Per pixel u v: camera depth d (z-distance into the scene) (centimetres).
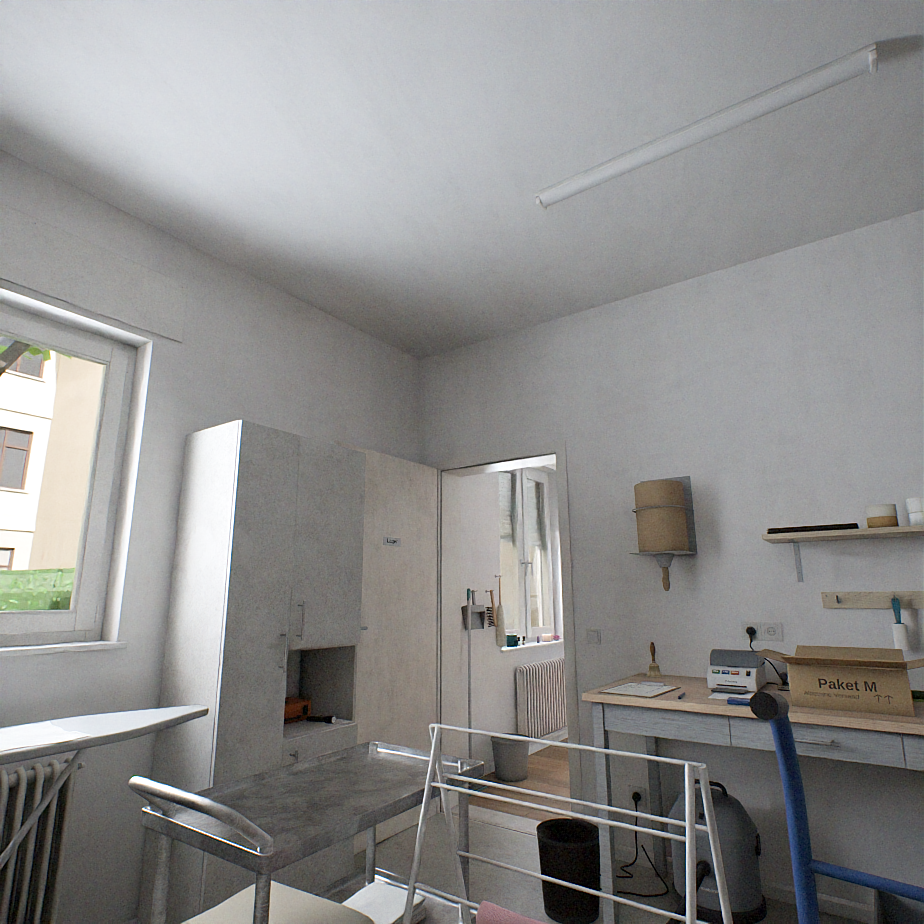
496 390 380.1
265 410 307.4
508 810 352.2
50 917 195.0
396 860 286.8
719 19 174.5
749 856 227.3
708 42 181.8
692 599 288.7
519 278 316.6
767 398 285.3
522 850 296.9
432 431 405.5
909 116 210.7
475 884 262.4
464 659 421.4
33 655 210.1
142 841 231.4
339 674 284.3
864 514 254.5
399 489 356.9
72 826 213.0
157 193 247.8
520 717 460.5
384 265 303.1
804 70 191.8
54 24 174.5
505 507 540.9
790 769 77.8
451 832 121.9
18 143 220.0
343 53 184.5
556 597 574.0
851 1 169.5
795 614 262.6
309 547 264.6
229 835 108.1
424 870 276.1
